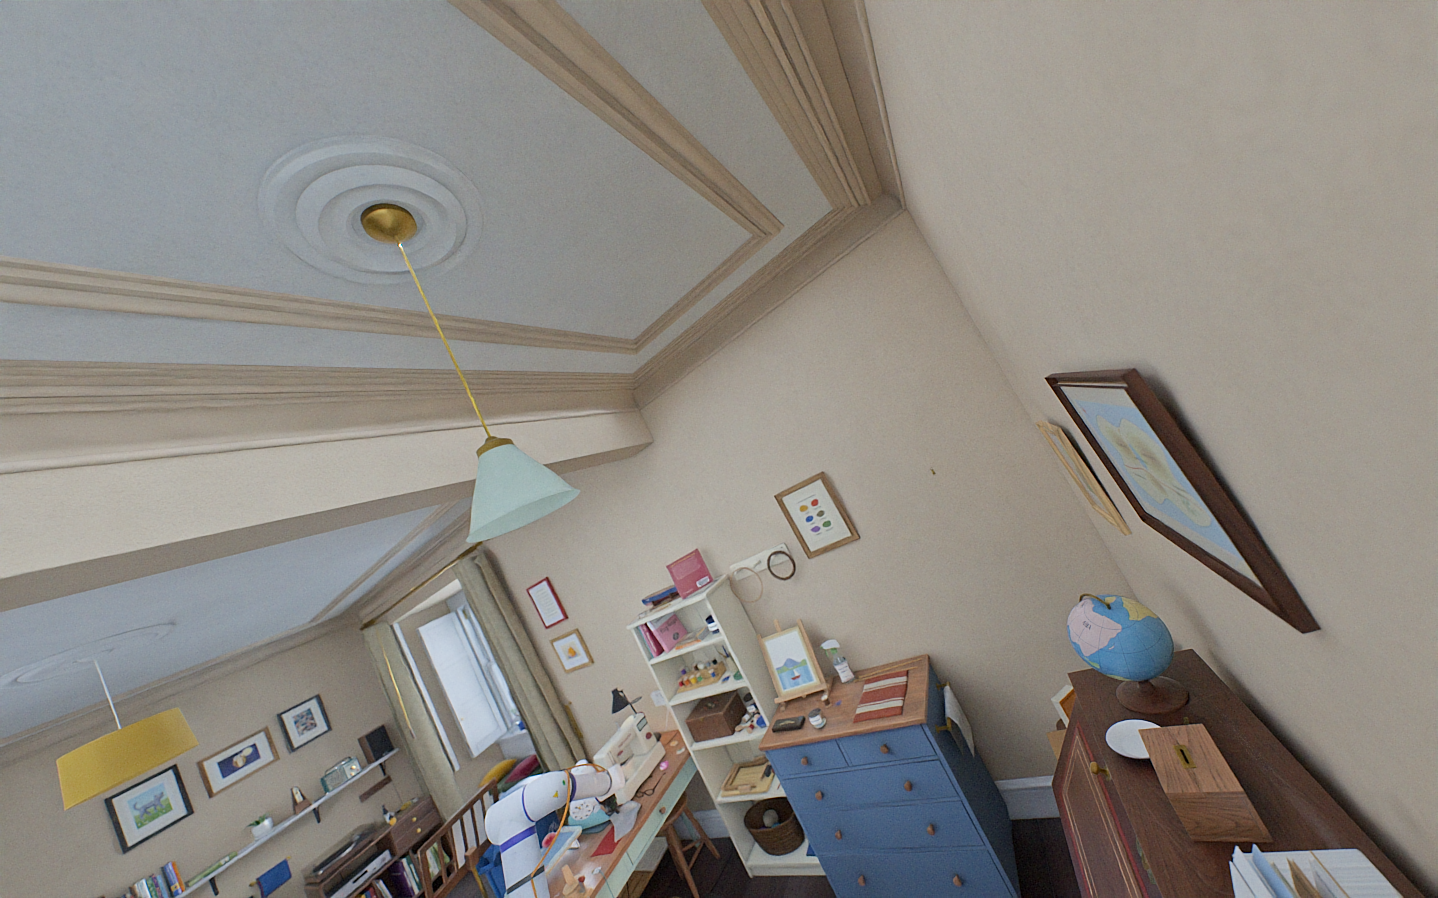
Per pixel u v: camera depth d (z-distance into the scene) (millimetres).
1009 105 522
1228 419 446
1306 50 212
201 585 2093
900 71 865
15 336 749
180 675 3401
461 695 4672
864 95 1214
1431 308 222
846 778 1888
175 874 3176
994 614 1946
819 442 2185
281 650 4222
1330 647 503
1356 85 201
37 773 3048
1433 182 194
